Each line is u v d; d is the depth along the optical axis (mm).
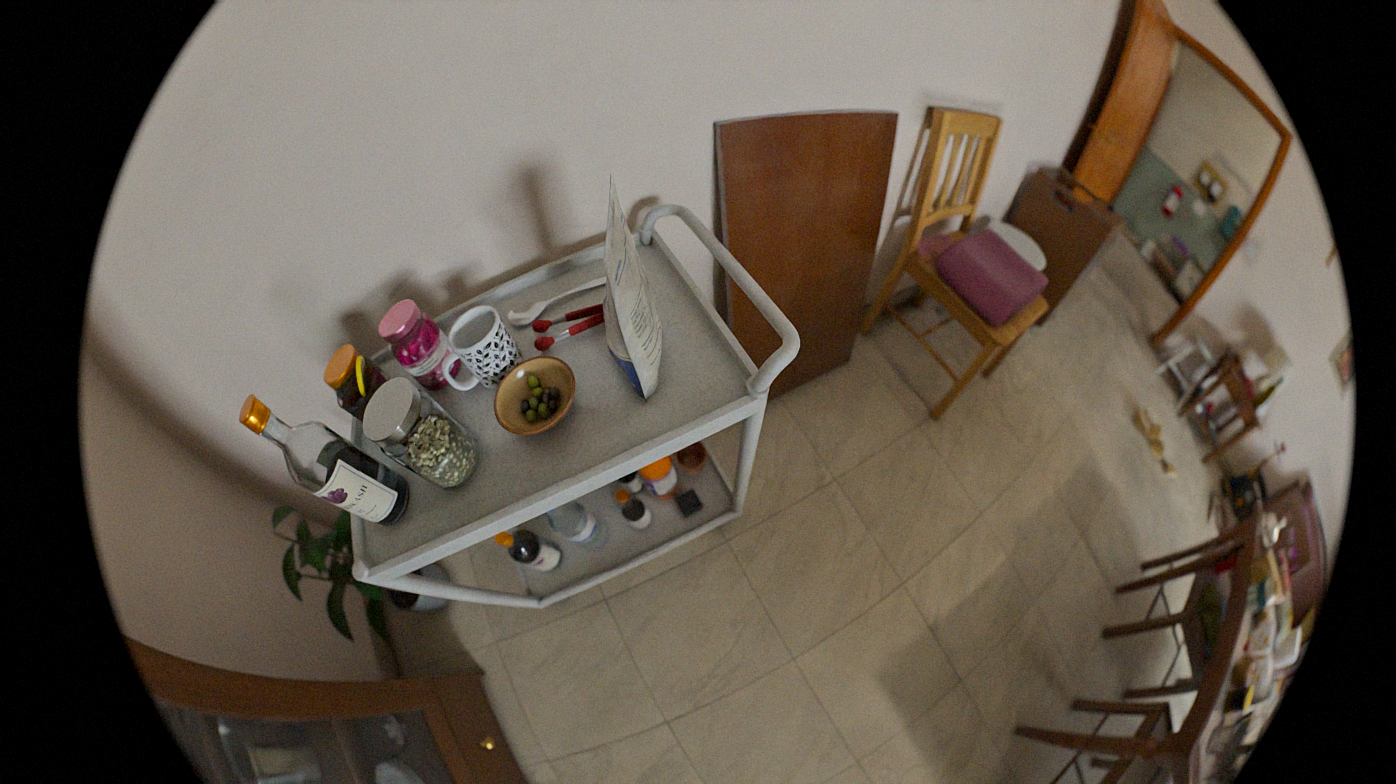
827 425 1265
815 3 427
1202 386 1148
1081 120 977
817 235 873
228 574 309
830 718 798
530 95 404
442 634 879
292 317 391
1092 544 969
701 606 979
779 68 532
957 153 850
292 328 403
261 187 214
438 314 606
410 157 370
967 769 639
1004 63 630
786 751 752
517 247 603
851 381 1356
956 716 749
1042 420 1259
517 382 485
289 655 394
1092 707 560
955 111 710
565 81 413
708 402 492
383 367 533
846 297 1106
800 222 820
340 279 423
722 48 465
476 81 342
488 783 499
